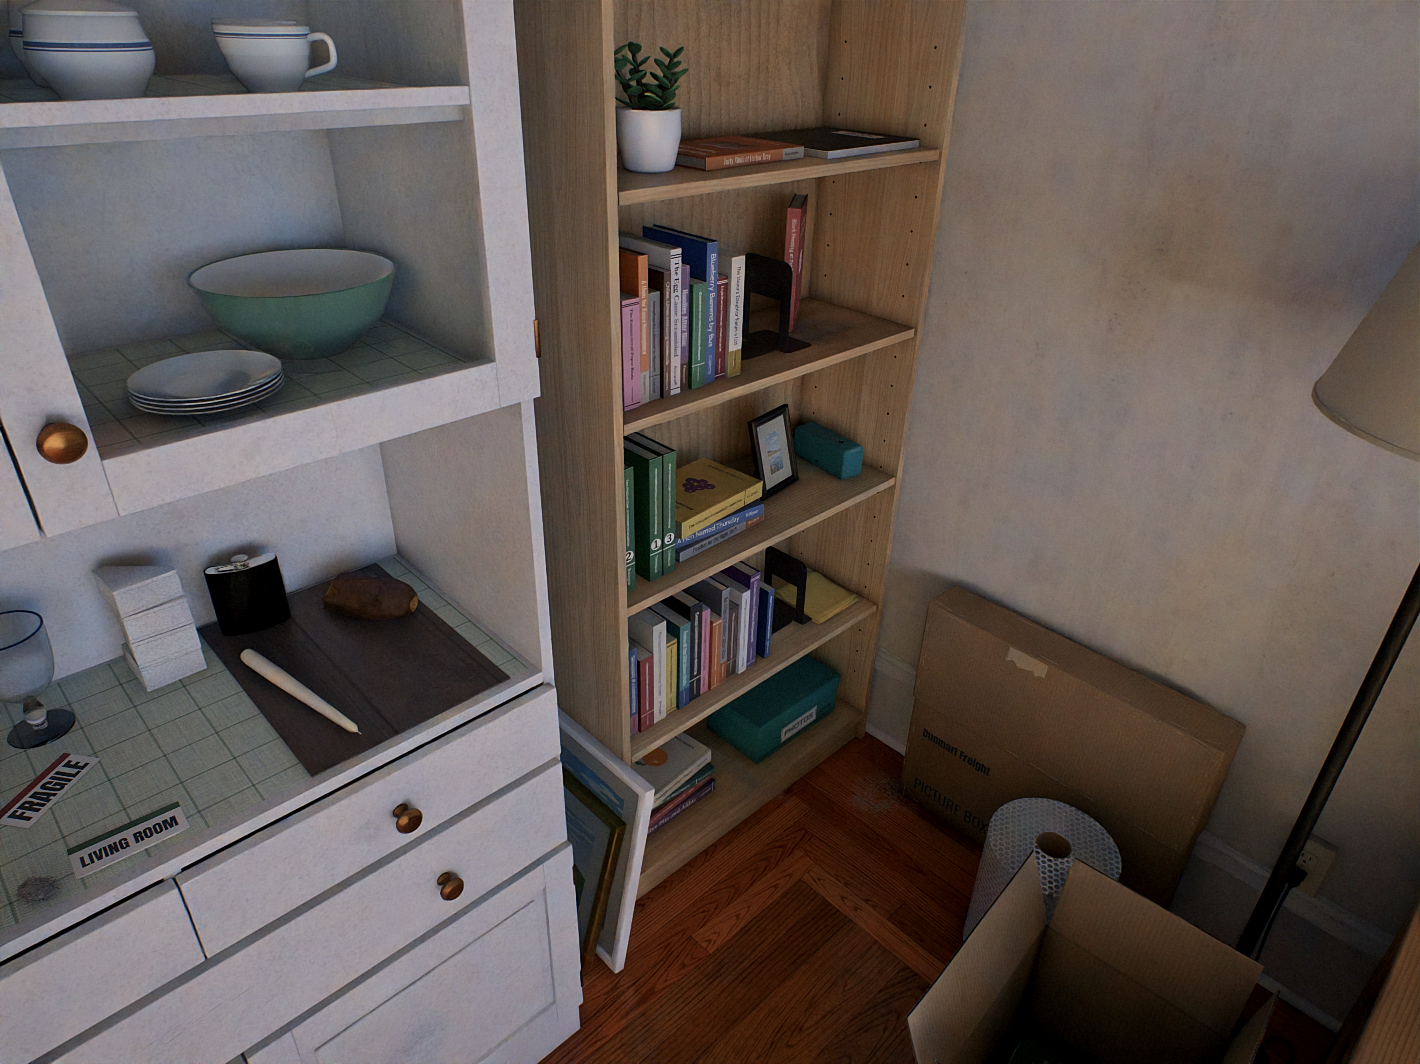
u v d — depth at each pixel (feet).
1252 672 5.464
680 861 6.647
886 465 6.691
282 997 3.759
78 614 4.031
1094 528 5.901
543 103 4.101
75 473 2.523
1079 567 6.072
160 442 2.670
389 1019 4.283
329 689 4.044
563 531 5.231
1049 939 5.198
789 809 7.191
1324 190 4.438
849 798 7.308
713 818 6.708
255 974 3.616
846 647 7.643
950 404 6.384
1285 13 4.324
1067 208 5.358
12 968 2.947
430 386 3.185
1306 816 4.532
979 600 6.529
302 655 4.245
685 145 4.943
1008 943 4.855
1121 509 5.726
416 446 4.405
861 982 5.933
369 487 4.791
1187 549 5.505
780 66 5.686
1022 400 5.974
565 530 5.211
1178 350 5.169
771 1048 5.543
